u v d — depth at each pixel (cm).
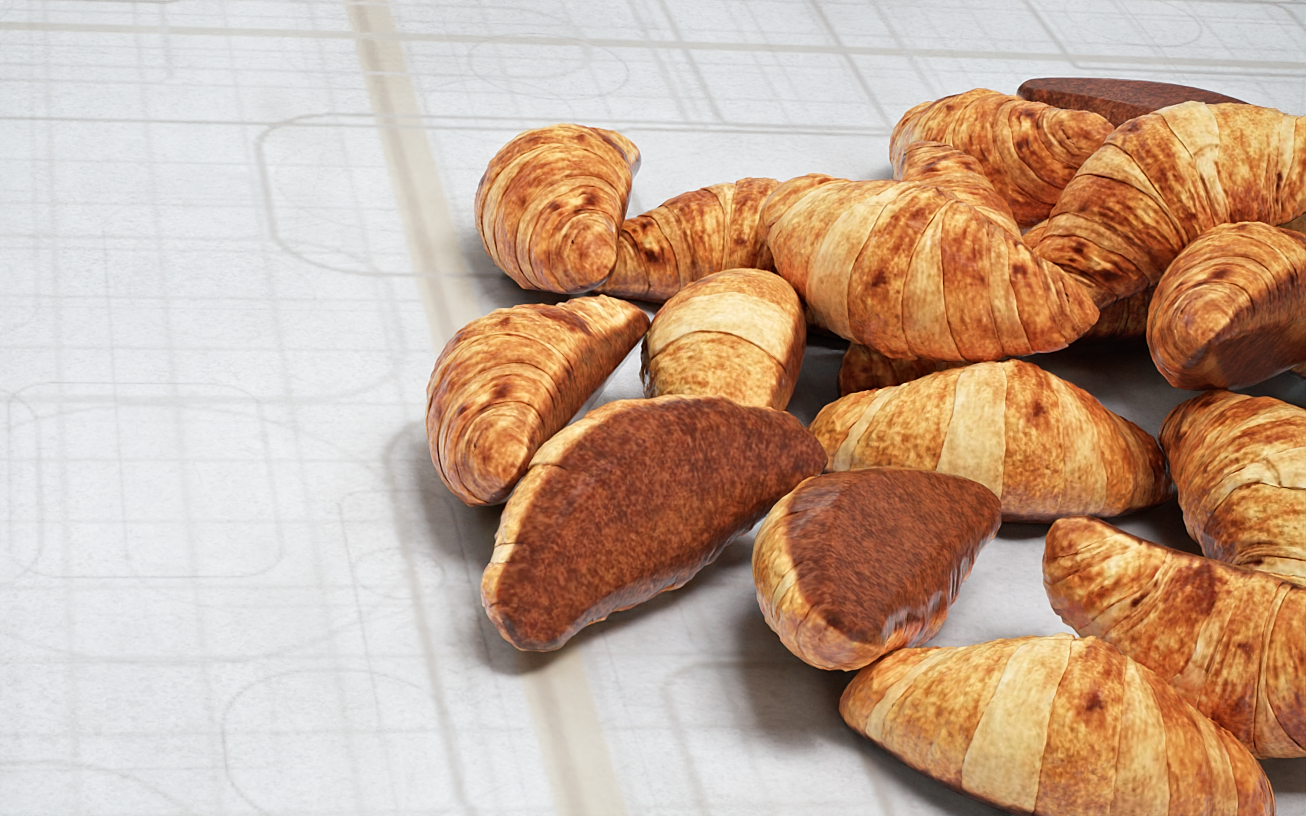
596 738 112.6
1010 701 108.4
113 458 126.6
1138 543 115.5
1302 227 137.9
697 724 114.0
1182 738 108.4
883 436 128.0
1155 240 133.5
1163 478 129.8
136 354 134.6
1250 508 121.0
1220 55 179.5
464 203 151.4
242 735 110.5
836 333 132.6
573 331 125.9
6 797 105.9
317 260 144.3
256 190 150.3
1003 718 108.3
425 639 117.2
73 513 122.6
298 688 113.5
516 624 114.3
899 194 130.7
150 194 148.7
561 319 126.1
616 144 145.3
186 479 125.7
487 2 175.0
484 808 108.2
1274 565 120.0
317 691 113.4
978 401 126.8
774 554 113.2
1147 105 155.5
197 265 142.6
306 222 147.7
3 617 115.6
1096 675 108.6
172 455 127.3
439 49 168.3
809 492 116.4
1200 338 123.7
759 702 115.7
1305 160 134.3
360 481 127.0
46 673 112.7
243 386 133.0
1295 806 113.2
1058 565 116.3
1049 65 175.3
